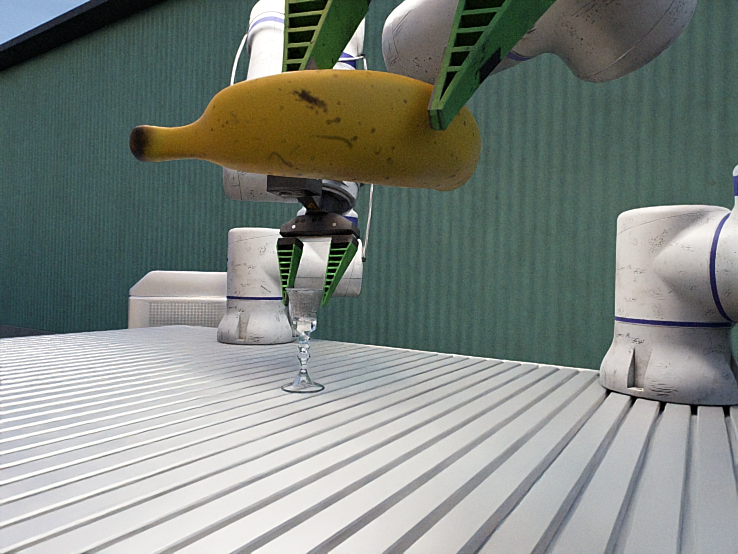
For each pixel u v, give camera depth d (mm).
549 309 2913
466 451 509
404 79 174
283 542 315
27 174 6256
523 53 420
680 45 2593
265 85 156
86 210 5530
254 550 317
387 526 339
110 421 562
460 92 169
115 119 5253
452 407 663
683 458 486
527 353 2989
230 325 1223
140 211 5007
